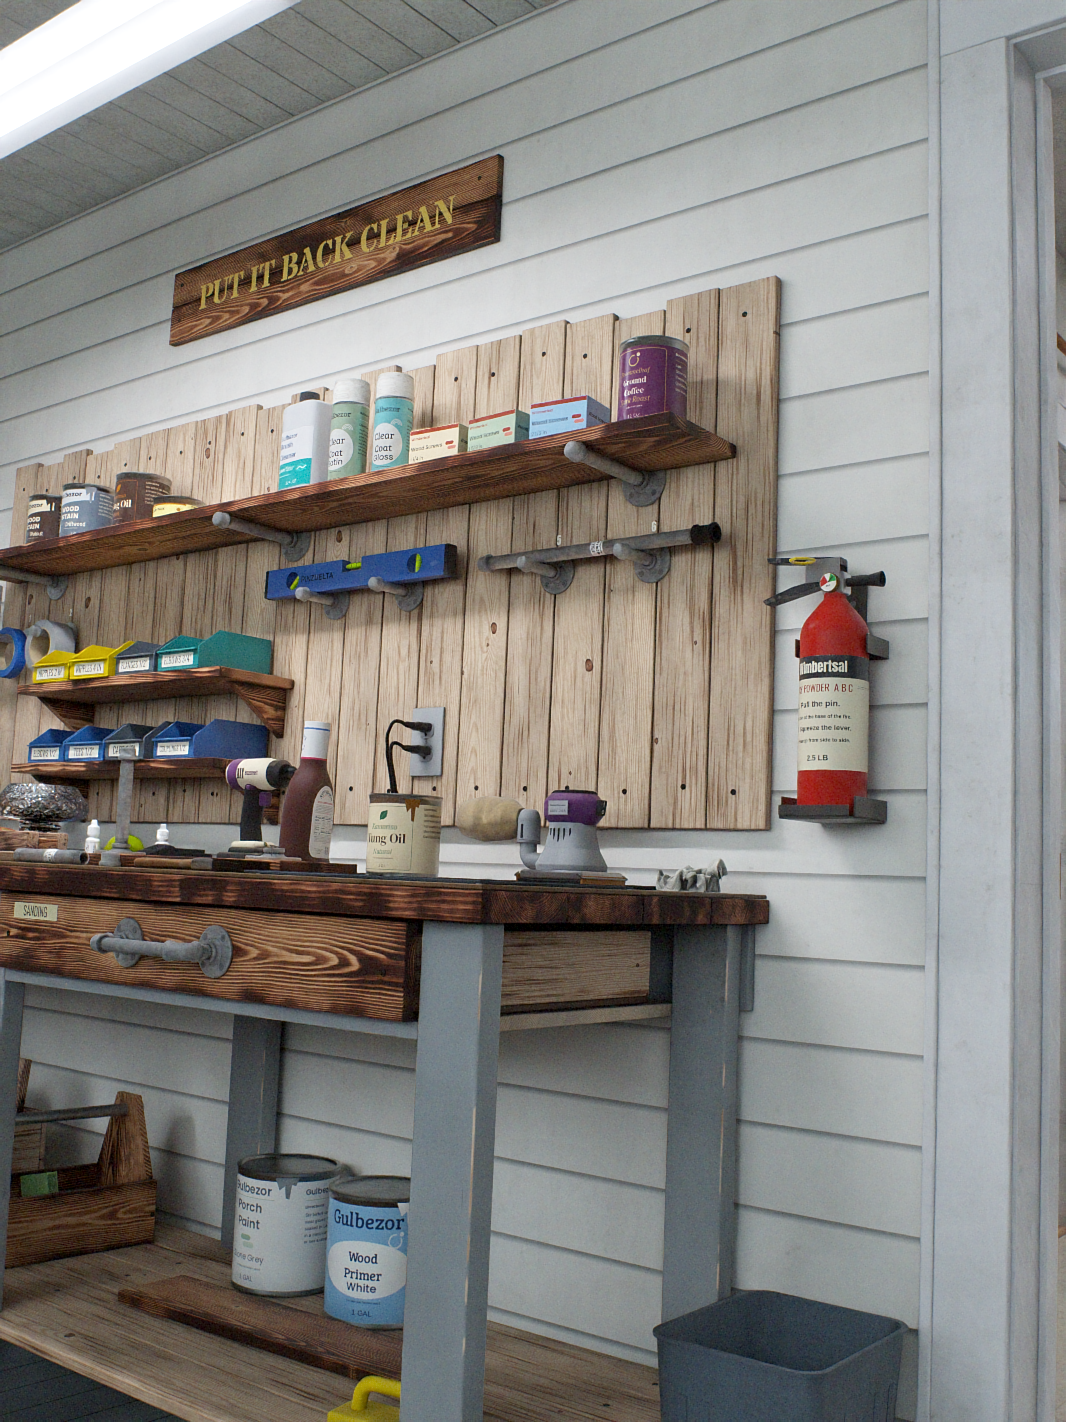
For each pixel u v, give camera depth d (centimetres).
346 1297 206.4
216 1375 183.4
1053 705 184.3
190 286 295.3
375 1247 206.3
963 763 179.4
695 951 195.3
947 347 187.7
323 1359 187.5
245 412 277.9
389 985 156.8
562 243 234.4
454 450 224.2
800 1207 187.2
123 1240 242.7
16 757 313.7
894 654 188.8
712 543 206.8
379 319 260.0
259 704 254.8
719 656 203.5
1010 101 187.7
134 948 175.7
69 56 209.0
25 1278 221.9
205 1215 259.7
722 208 215.1
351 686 249.8
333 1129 242.1
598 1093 209.4
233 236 291.0
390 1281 206.0
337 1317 206.9
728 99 216.9
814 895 191.7
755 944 196.3
